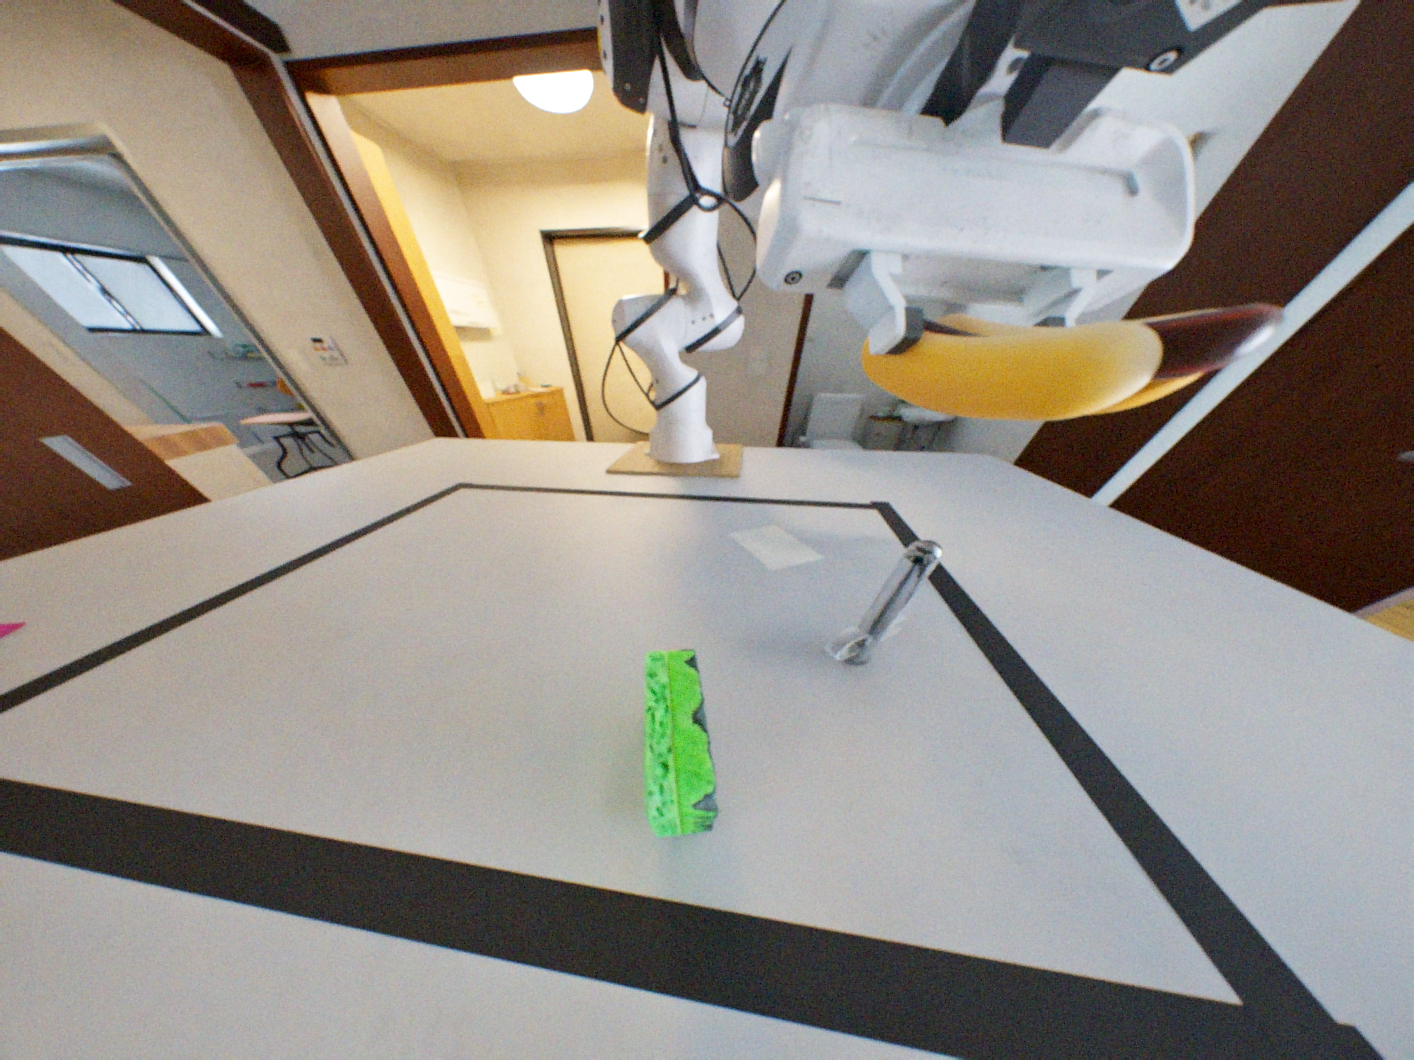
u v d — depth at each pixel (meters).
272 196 1.173
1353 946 0.163
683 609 0.375
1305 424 0.755
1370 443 0.674
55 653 0.322
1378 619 1.463
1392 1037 0.141
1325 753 0.240
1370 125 0.715
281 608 0.377
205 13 0.830
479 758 0.238
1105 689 0.286
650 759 0.152
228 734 0.254
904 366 0.171
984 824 0.205
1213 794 0.218
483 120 1.747
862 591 0.402
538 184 2.158
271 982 0.154
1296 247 0.796
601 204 2.187
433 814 0.210
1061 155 0.155
